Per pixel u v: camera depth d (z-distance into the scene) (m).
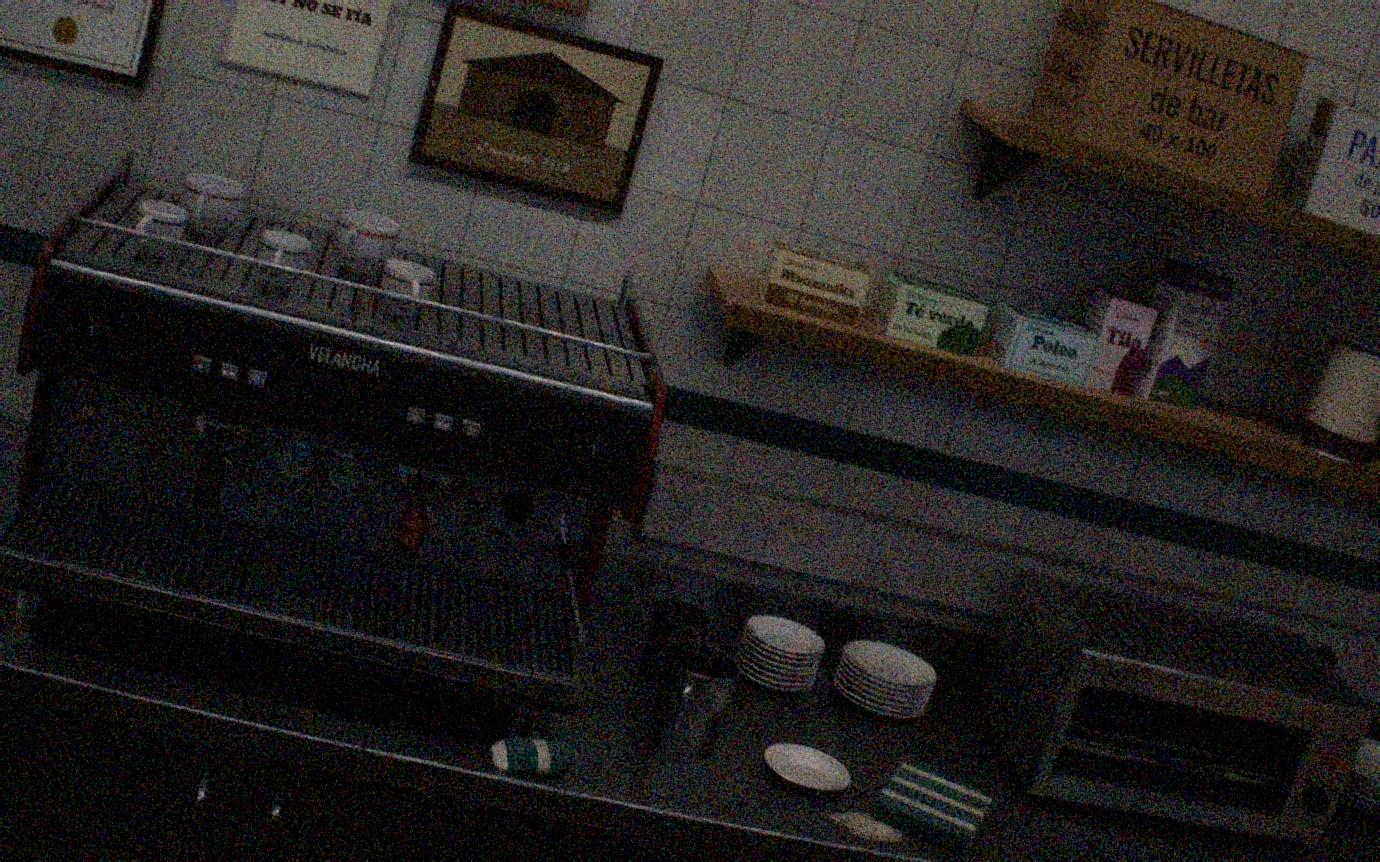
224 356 2.137
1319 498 2.930
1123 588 2.875
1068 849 2.476
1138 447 2.865
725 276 2.657
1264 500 2.919
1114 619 2.665
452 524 2.449
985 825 2.479
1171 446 2.871
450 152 2.591
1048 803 2.600
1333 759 2.586
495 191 2.632
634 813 2.266
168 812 2.229
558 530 2.469
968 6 2.628
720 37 2.602
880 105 2.658
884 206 2.704
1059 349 2.626
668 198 2.664
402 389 2.175
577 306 2.549
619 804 2.260
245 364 2.143
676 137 2.639
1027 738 2.614
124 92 2.525
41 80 2.505
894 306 2.578
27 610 2.204
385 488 2.424
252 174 2.583
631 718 2.490
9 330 2.606
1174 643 2.639
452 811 2.271
